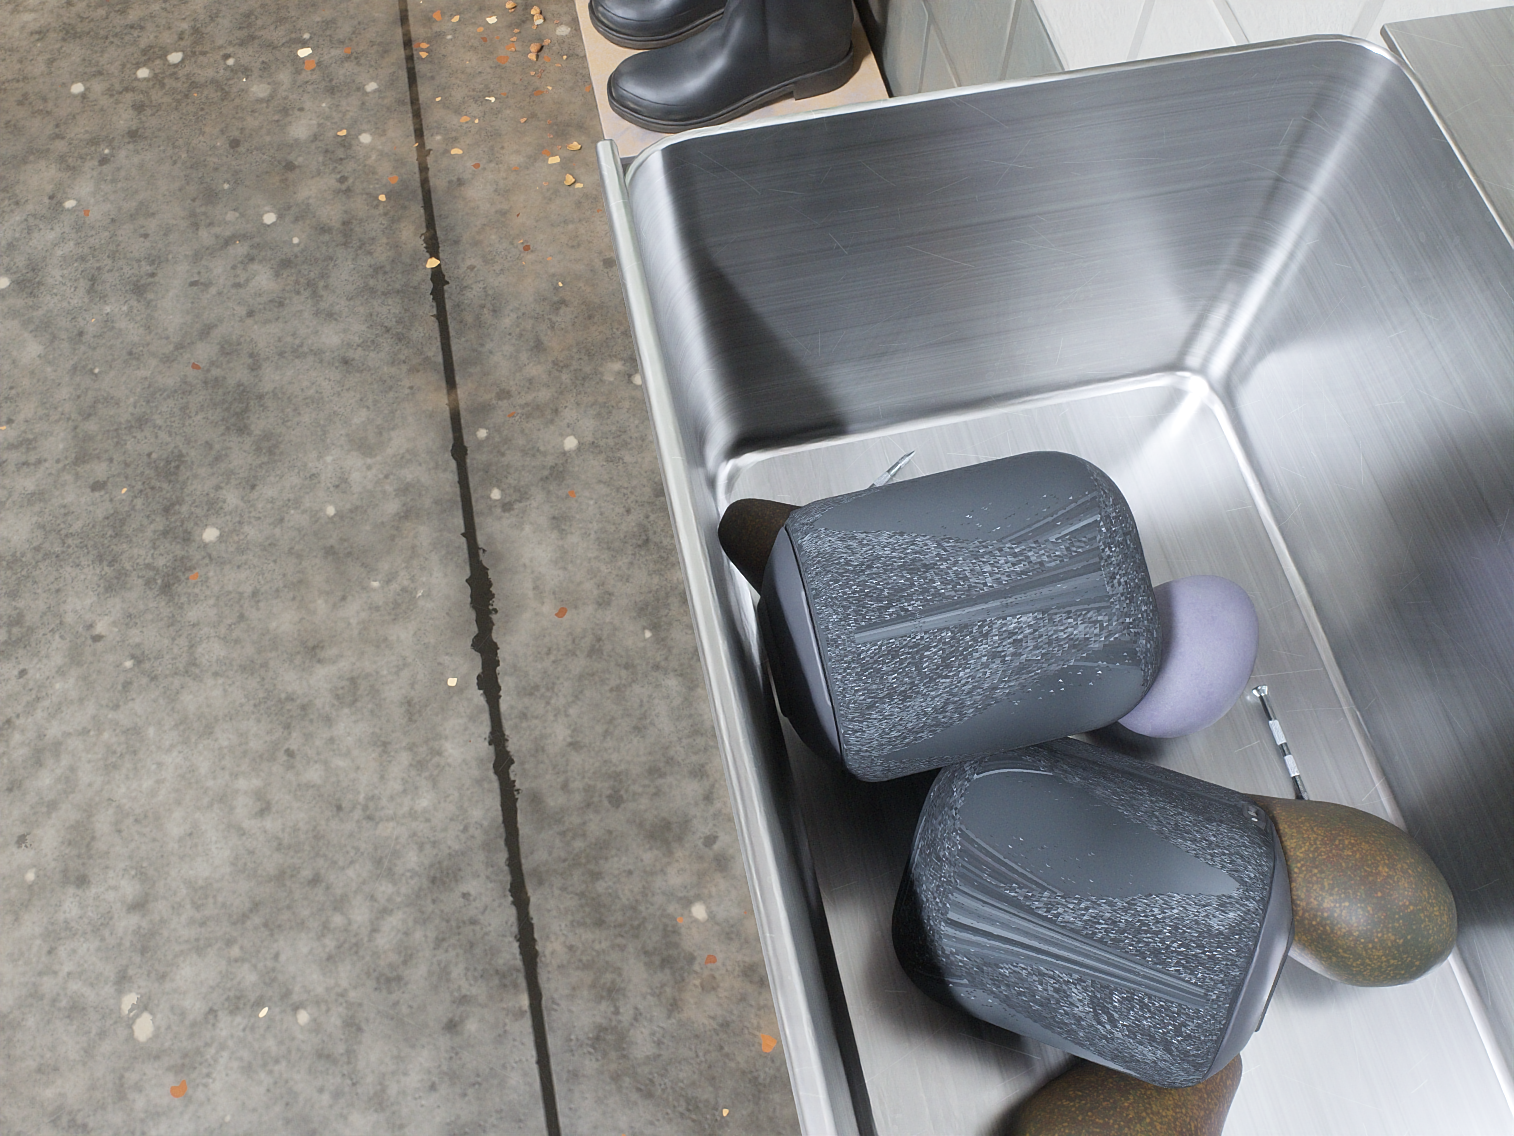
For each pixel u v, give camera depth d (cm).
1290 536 59.1
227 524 135.4
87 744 124.8
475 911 117.8
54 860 119.8
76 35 167.7
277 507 136.3
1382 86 48.5
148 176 156.7
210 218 153.7
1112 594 41.7
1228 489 60.8
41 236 152.7
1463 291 46.4
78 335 146.2
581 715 126.1
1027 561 41.6
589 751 124.5
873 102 46.6
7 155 158.4
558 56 165.1
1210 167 52.6
